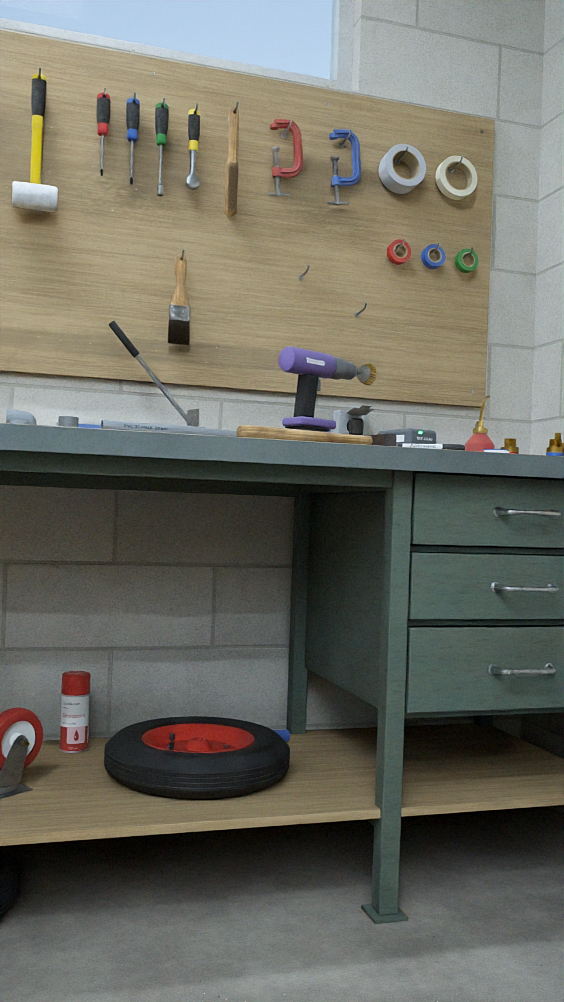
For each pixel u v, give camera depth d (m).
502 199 2.494
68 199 2.128
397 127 2.377
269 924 1.656
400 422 2.406
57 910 1.683
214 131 2.231
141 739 1.857
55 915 1.662
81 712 2.016
